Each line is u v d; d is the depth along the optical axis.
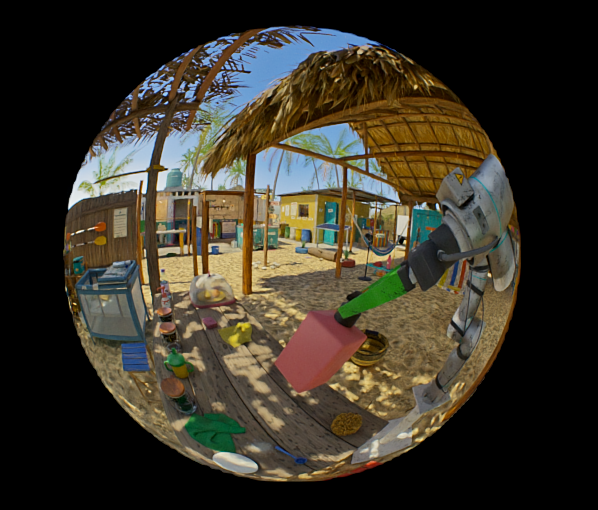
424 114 2.580
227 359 0.723
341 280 4.311
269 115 1.266
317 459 0.243
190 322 0.964
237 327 0.947
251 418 0.427
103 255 2.390
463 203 0.144
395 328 2.262
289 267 5.207
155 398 0.824
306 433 0.373
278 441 0.334
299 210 10.720
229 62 0.767
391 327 2.300
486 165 0.106
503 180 0.069
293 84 0.674
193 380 0.547
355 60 0.401
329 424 0.408
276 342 0.892
